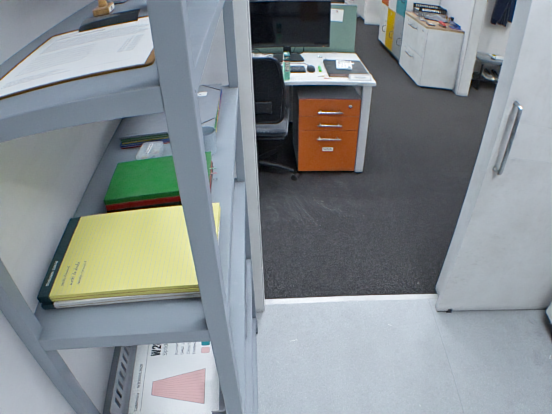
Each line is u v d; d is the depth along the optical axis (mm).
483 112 3890
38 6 588
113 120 1075
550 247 1870
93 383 962
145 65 385
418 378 2032
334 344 2159
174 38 307
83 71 391
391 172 3080
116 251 705
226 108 1097
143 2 679
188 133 386
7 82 412
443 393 1980
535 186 1586
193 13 554
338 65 2537
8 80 417
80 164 878
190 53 332
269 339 2187
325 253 2544
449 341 2154
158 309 666
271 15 2450
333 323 2236
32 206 679
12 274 624
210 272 543
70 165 826
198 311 661
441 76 4065
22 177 636
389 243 2593
